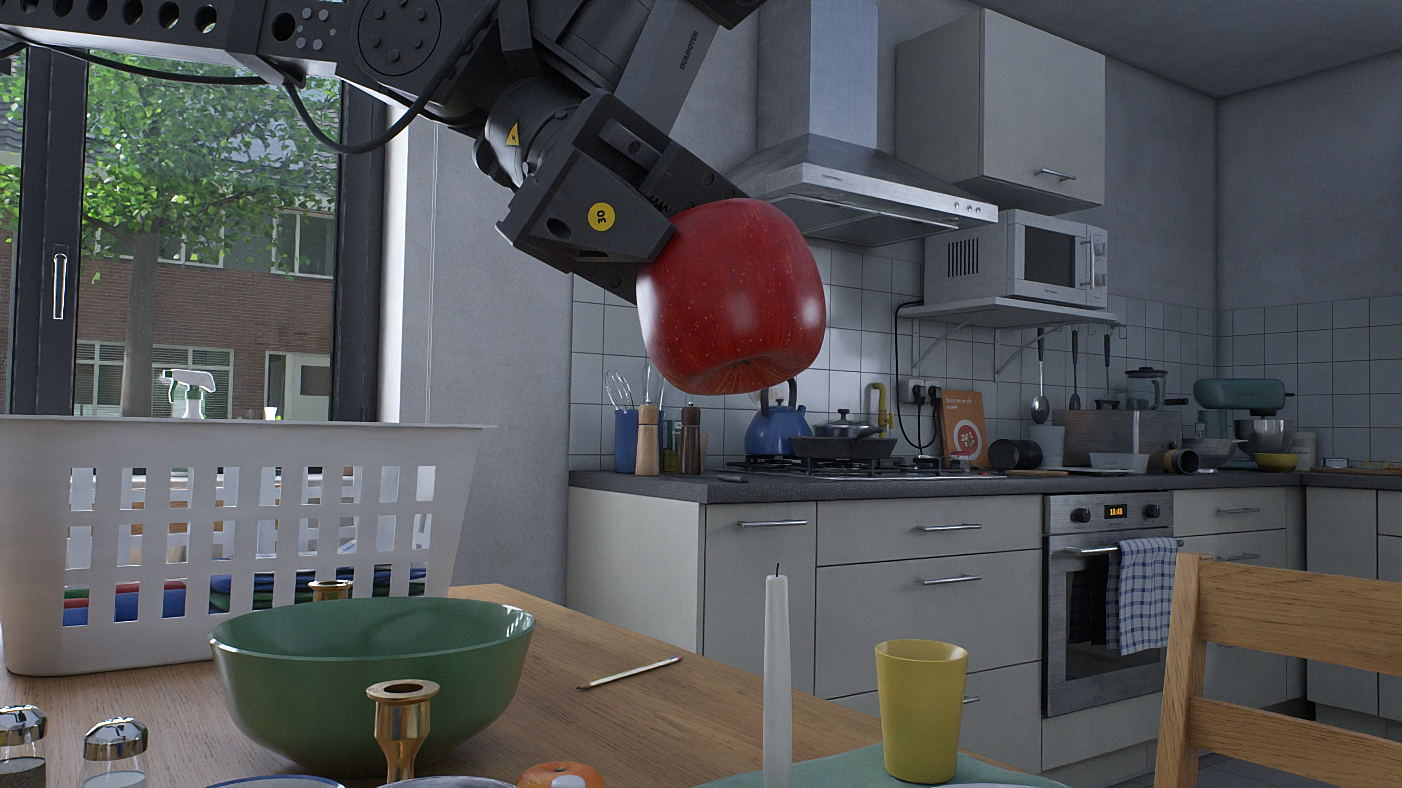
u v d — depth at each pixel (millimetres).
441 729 709
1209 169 4249
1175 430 3221
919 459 2503
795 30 2694
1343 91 3875
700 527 1984
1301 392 3954
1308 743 894
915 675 733
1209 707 965
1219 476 3068
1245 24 3513
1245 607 958
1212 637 982
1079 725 2685
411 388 2248
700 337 361
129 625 1036
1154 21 3503
